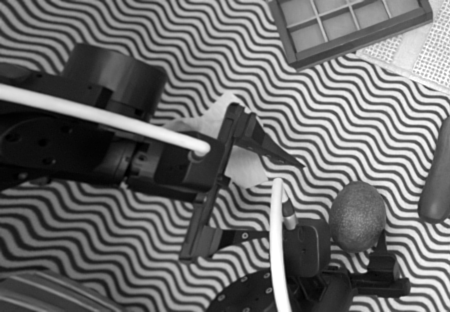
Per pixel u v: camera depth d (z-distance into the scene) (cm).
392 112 57.3
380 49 58.5
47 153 29.2
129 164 36.3
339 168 55.9
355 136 56.7
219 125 55.5
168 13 59.6
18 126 27.6
